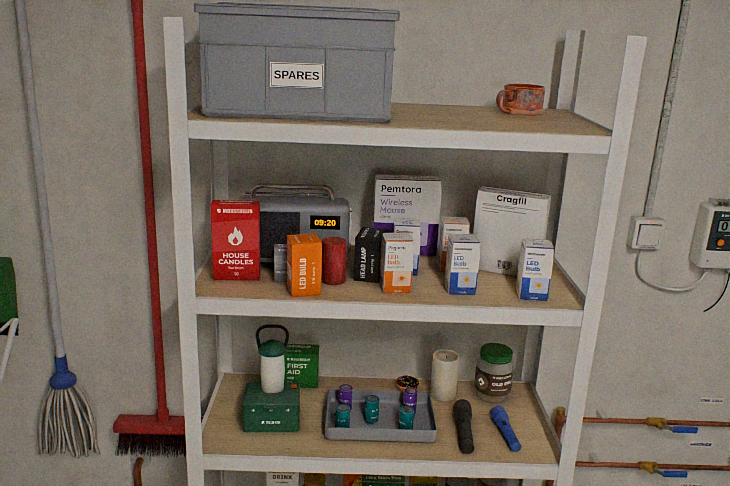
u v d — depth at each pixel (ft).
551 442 5.264
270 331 6.248
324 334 6.261
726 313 6.215
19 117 5.597
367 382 6.003
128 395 6.460
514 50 5.446
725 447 6.690
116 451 6.665
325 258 4.780
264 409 5.171
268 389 5.318
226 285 4.752
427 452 5.083
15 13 5.332
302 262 4.540
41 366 6.353
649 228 5.776
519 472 4.995
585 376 4.724
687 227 5.942
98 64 5.463
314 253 4.543
